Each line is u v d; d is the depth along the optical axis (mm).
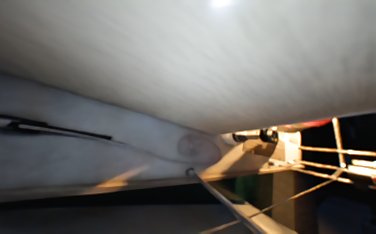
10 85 285
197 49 138
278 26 103
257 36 113
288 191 2722
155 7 103
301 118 270
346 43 107
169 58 158
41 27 142
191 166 519
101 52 166
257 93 203
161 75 196
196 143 544
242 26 107
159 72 189
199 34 120
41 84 313
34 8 121
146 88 247
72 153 324
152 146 443
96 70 212
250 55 134
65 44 162
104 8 111
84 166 332
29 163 281
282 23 100
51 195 269
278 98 207
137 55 161
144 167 416
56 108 321
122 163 382
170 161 461
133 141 410
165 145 471
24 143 282
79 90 315
